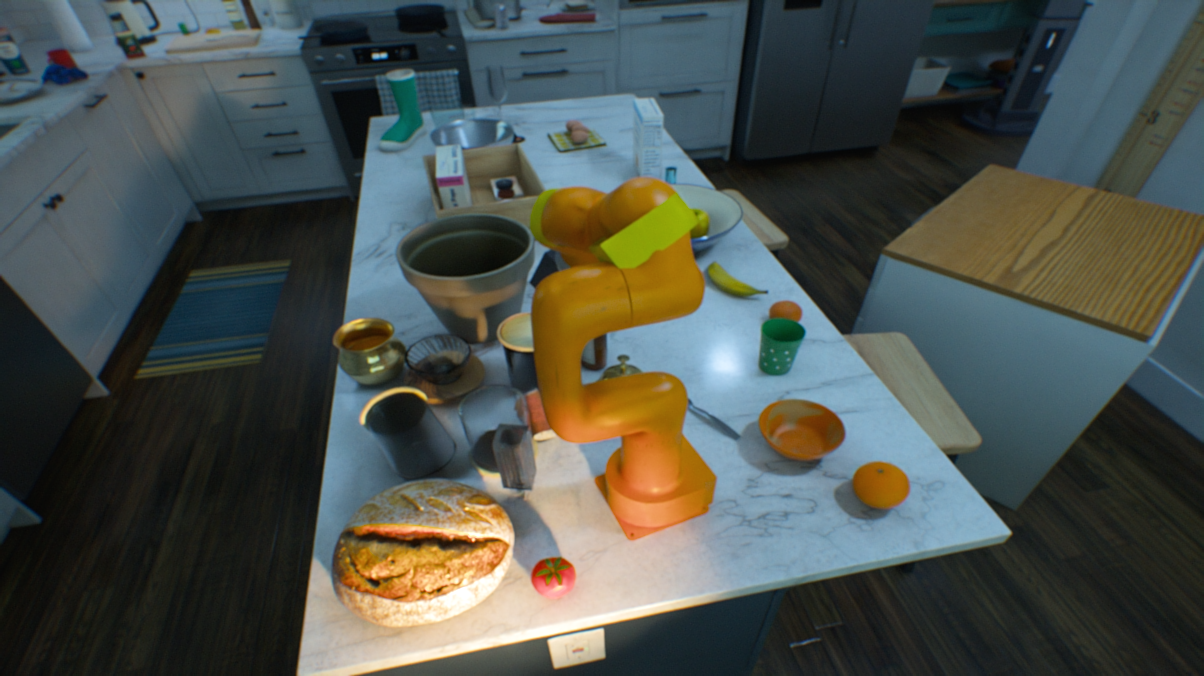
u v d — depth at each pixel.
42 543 1.944
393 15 3.539
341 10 3.521
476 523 0.842
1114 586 1.746
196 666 1.643
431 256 1.265
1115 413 2.246
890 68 3.565
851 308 2.767
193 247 3.332
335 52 3.101
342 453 1.052
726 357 1.215
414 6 3.518
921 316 1.778
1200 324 2.090
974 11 3.884
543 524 0.935
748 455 1.026
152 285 3.057
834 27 3.280
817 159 3.986
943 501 0.948
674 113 3.725
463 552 0.815
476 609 0.836
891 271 1.761
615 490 0.891
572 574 0.836
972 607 1.711
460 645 0.802
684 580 0.860
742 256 1.496
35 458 2.020
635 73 3.513
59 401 2.174
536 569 0.837
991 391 1.765
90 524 1.994
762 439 1.052
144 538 1.949
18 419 1.982
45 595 1.810
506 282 1.128
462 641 0.803
